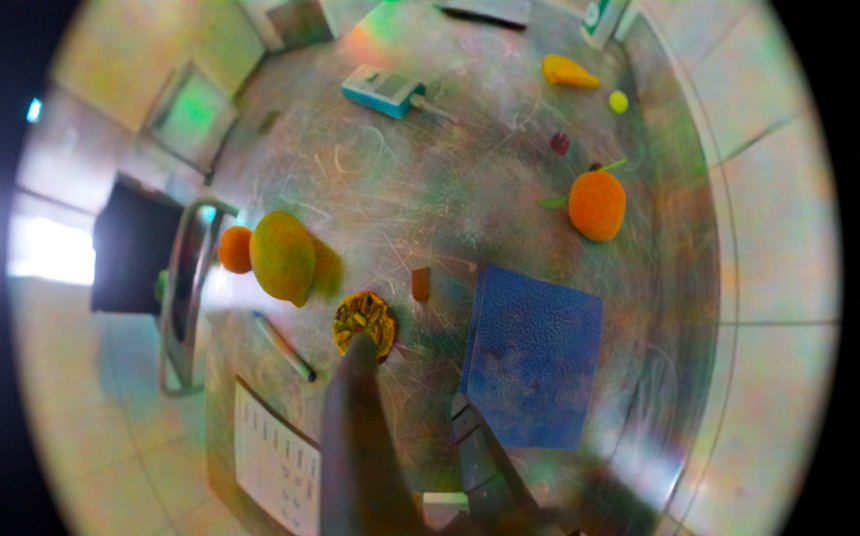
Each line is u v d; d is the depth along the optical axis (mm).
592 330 173
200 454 253
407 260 213
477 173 218
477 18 264
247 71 1586
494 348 184
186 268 351
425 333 202
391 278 212
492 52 245
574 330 175
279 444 196
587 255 194
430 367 198
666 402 111
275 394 209
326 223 228
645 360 163
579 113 217
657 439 103
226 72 1312
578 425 163
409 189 222
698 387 77
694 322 101
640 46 170
